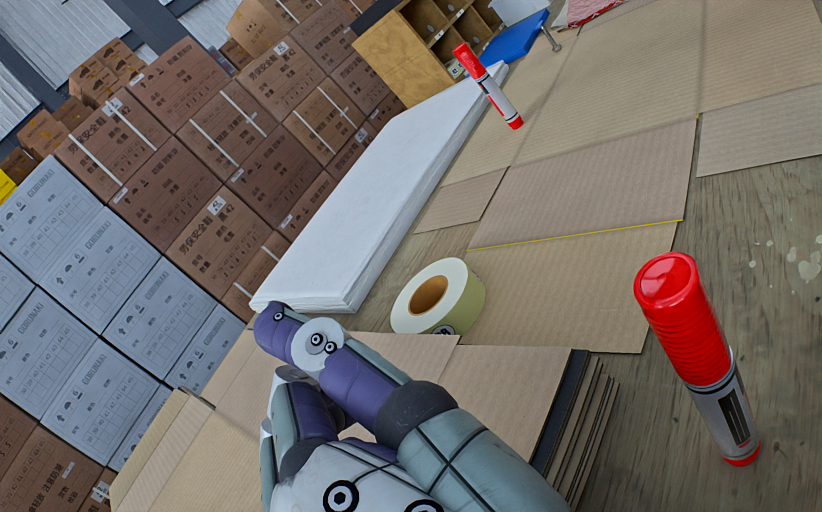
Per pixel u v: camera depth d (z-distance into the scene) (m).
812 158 0.220
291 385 0.133
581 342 0.264
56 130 4.474
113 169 1.620
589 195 0.356
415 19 0.907
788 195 0.220
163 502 0.400
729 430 0.135
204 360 1.790
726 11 0.389
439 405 0.105
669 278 0.108
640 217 0.299
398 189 0.610
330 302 0.516
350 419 0.176
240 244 1.938
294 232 2.097
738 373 0.124
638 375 0.224
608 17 0.598
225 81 1.957
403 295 0.399
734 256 0.225
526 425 0.203
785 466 0.141
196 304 1.789
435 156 0.602
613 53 0.504
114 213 1.605
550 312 0.300
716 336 0.110
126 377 1.567
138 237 1.656
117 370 1.549
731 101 0.303
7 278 1.321
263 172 2.028
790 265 0.195
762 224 0.223
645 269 0.115
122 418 1.534
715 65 0.346
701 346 0.109
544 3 0.876
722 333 0.113
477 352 0.262
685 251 0.254
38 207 1.428
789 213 0.213
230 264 1.901
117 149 1.633
